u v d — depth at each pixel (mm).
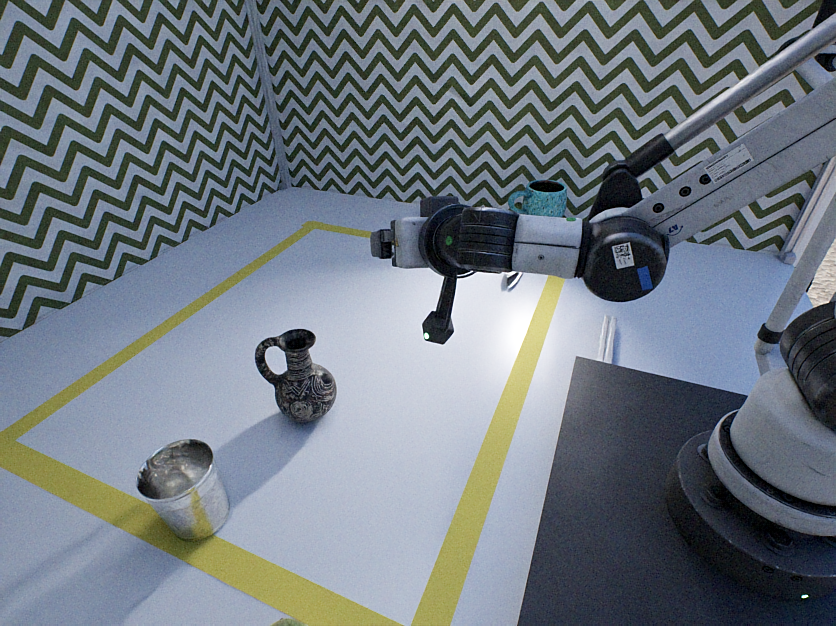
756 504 389
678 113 900
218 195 1154
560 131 1002
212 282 930
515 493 526
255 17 1119
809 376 339
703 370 685
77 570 467
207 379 695
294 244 1062
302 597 441
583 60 913
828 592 402
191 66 1008
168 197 1024
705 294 852
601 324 784
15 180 755
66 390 683
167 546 485
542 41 923
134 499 531
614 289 330
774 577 392
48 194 803
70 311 856
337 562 467
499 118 1038
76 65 801
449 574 455
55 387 689
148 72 922
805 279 482
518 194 982
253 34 1140
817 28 278
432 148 1140
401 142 1164
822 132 276
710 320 786
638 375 641
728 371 682
